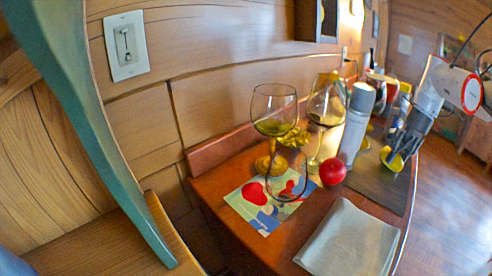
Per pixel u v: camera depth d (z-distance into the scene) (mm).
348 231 260
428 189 1135
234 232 290
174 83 312
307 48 559
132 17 201
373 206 300
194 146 396
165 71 290
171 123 341
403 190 313
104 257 191
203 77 350
